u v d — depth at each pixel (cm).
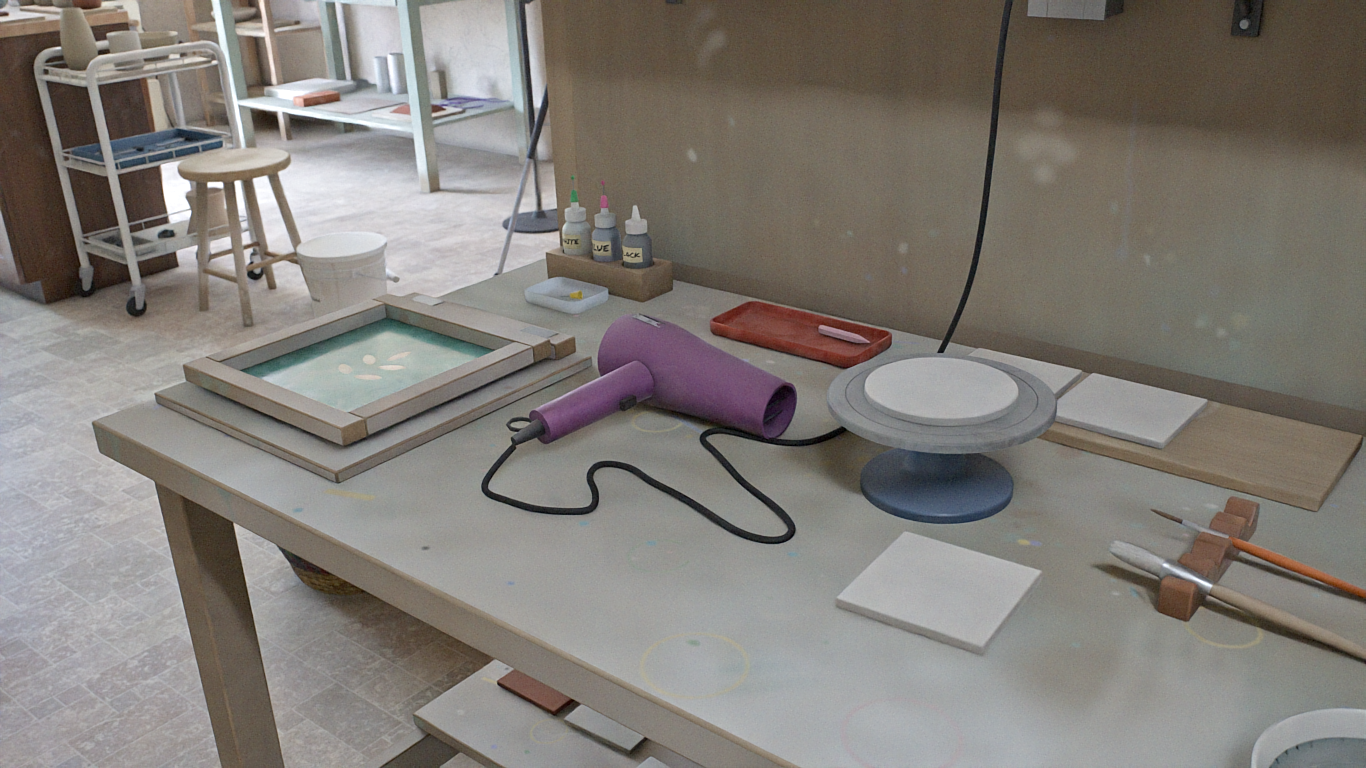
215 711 133.7
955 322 114.4
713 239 147.7
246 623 130.6
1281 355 110.0
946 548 91.0
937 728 73.8
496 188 508.6
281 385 120.9
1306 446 103.3
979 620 82.4
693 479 104.3
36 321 376.7
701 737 75.6
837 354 124.8
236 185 529.5
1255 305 110.0
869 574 88.1
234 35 565.0
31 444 295.2
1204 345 114.1
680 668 80.2
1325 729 68.2
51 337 363.1
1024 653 80.3
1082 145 115.1
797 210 138.4
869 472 102.0
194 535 123.3
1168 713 74.4
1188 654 79.7
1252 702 75.0
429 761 159.4
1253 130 105.2
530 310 144.6
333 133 624.8
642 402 116.7
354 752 188.7
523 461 108.5
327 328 131.9
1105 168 114.5
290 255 373.8
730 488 102.6
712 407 110.5
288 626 220.6
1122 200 114.5
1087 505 97.9
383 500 102.7
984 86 119.4
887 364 102.3
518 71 529.1
